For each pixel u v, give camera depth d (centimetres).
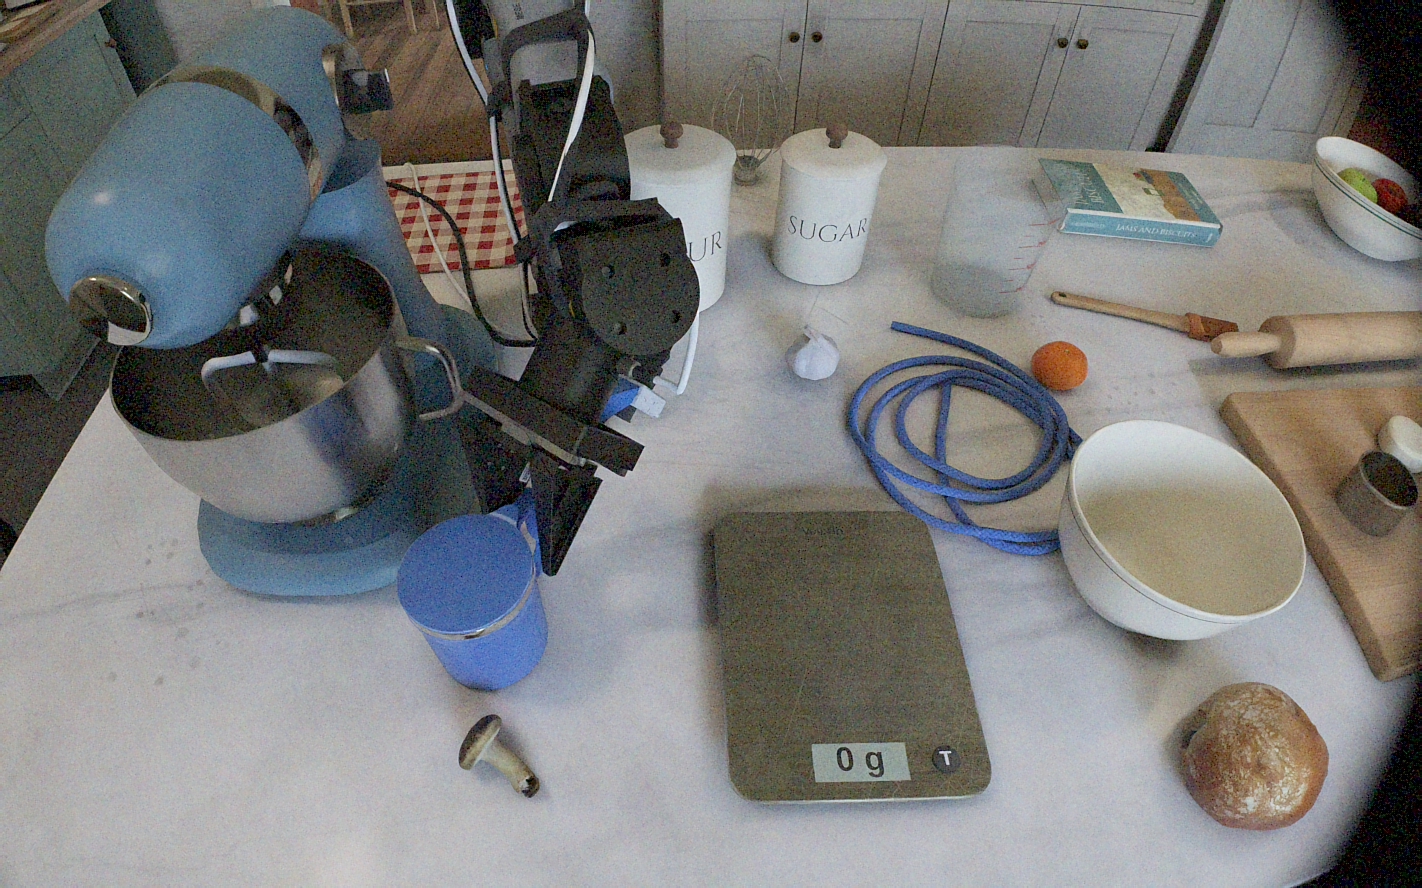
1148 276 78.9
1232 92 249.7
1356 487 51.7
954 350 71.3
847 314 75.6
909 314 75.3
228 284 36.4
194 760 46.5
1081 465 51.1
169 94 37.1
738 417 66.3
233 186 36.5
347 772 46.1
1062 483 59.7
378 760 46.6
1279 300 75.7
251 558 53.7
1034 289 77.6
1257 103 252.5
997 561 55.0
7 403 206.0
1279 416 60.8
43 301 193.2
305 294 56.9
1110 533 54.9
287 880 41.5
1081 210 82.6
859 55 223.4
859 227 74.3
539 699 49.2
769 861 41.7
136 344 36.6
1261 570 45.8
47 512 61.6
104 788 45.0
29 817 43.3
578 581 55.3
